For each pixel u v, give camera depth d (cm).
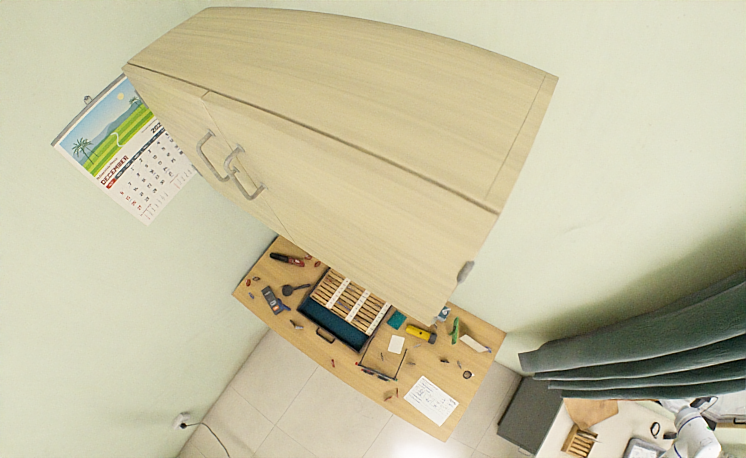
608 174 38.6
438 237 28.7
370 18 40.9
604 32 24.0
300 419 172.9
